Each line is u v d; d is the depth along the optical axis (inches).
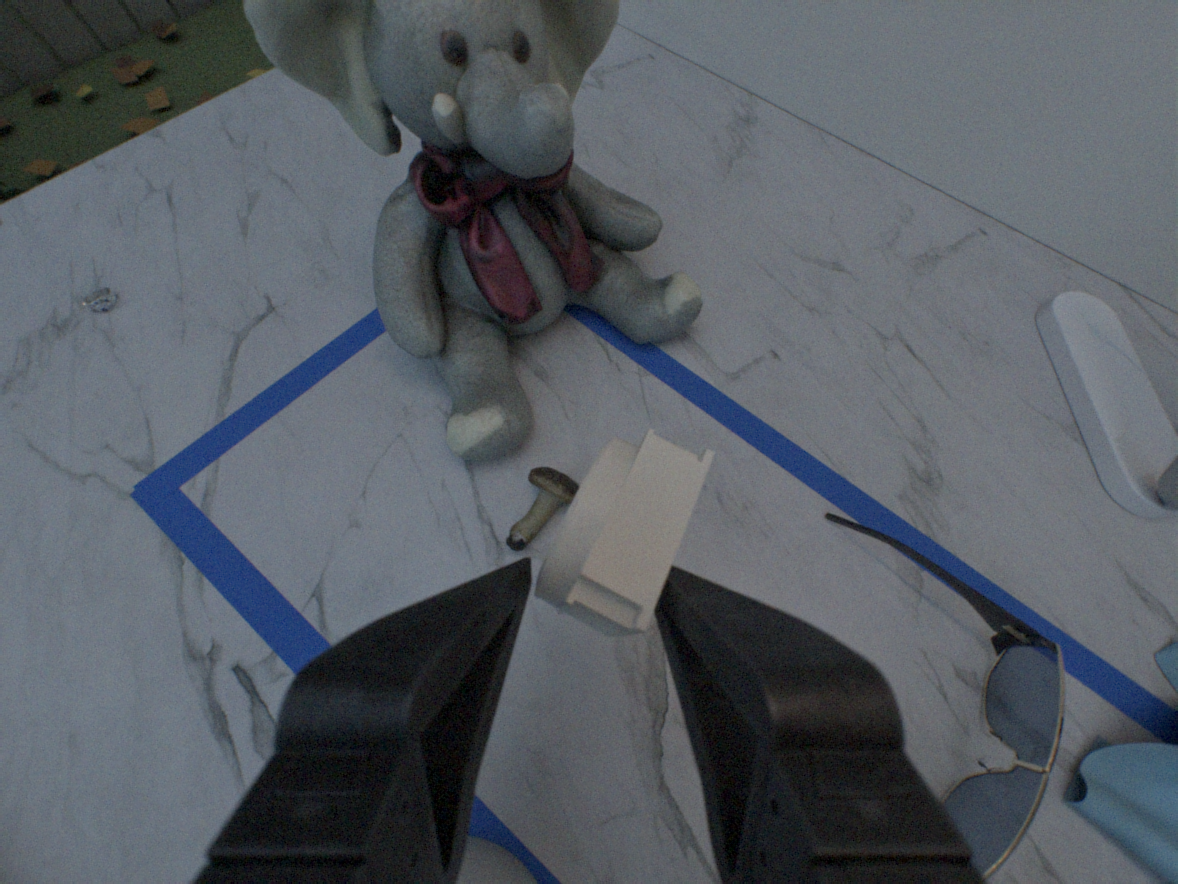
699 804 9.55
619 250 13.49
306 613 10.66
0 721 9.62
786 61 17.46
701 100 18.76
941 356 14.26
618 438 5.67
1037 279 15.68
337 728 2.46
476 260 10.54
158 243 14.72
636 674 10.45
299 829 2.11
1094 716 10.50
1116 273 15.60
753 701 2.68
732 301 14.76
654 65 19.56
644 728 10.05
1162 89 12.32
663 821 9.42
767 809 2.55
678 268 15.21
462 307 12.05
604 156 17.20
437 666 2.83
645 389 13.37
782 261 15.52
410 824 2.54
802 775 2.35
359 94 9.23
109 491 11.58
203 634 10.41
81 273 14.14
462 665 3.28
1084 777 9.71
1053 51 13.07
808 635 3.10
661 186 16.70
